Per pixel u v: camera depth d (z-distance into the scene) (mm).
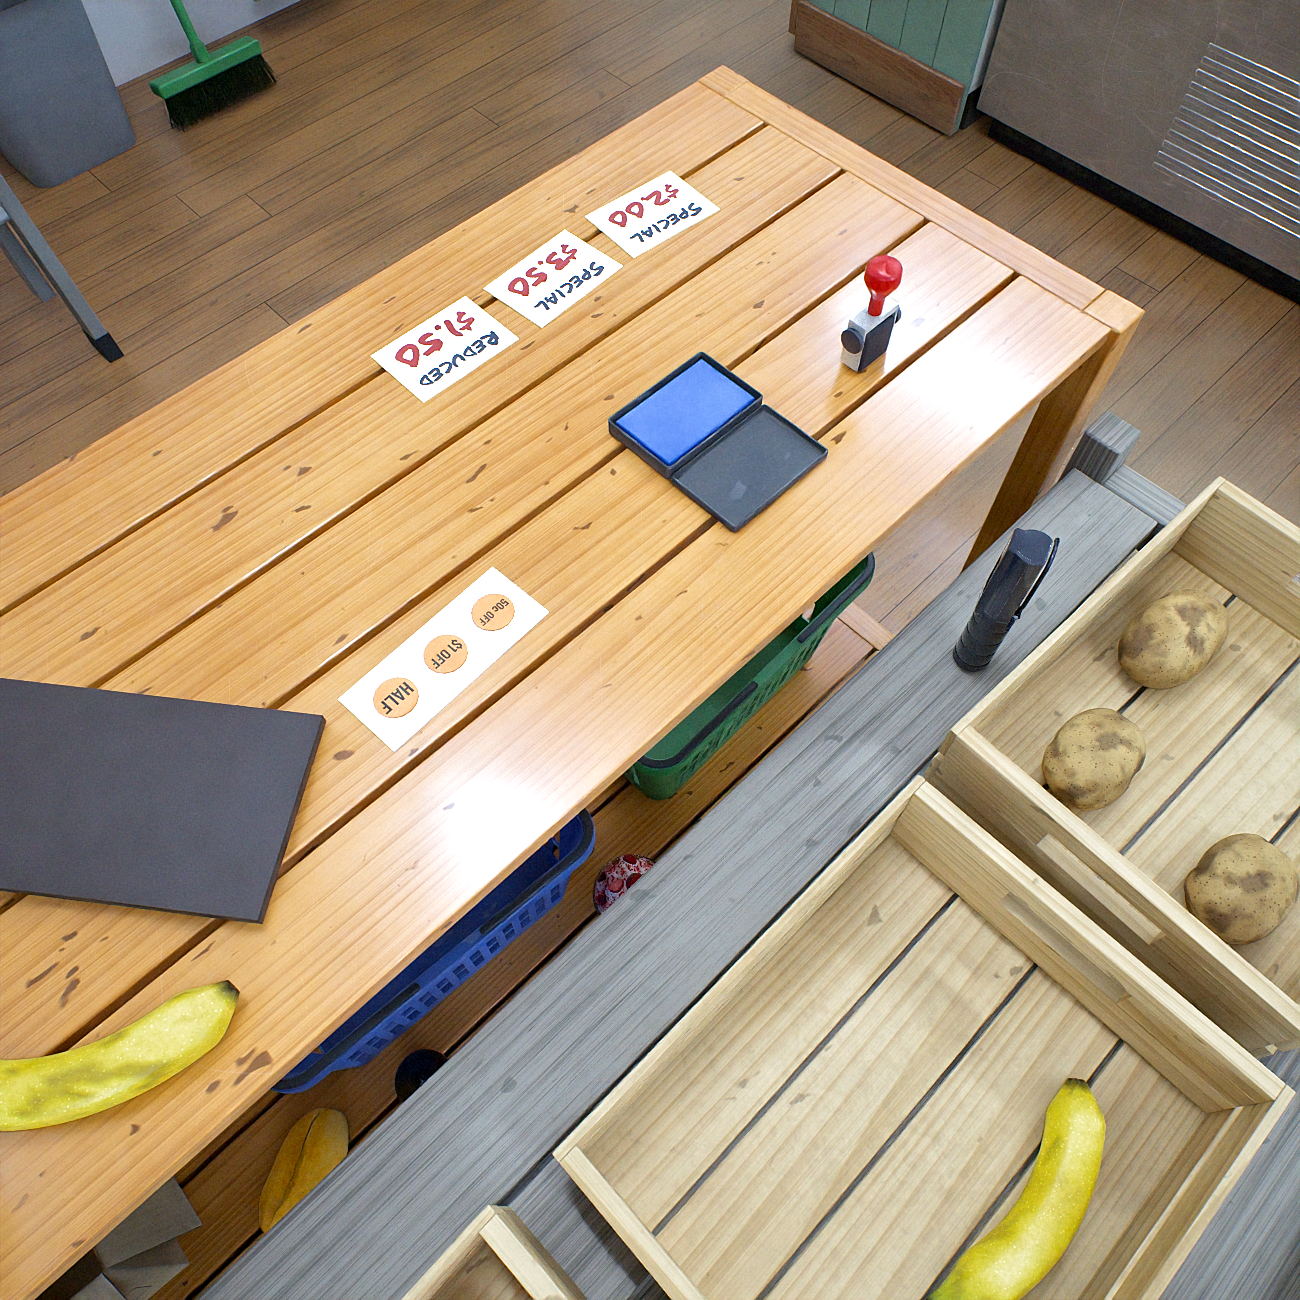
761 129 1035
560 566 767
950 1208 691
